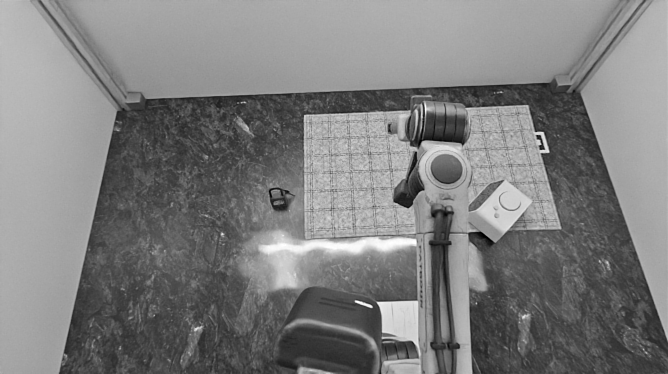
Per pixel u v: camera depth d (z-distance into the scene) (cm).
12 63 84.4
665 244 94.4
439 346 35.7
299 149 118.0
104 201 112.5
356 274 102.7
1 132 80.9
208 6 97.6
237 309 99.8
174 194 113.0
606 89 112.4
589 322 96.9
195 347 96.4
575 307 98.3
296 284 102.0
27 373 85.2
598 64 113.5
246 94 126.2
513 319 97.5
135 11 98.2
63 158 99.3
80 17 99.2
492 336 96.0
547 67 119.9
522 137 117.6
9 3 84.2
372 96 125.2
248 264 104.4
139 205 111.8
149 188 113.9
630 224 105.3
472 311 98.5
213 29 103.7
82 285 103.1
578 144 116.8
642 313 97.4
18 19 86.5
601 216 107.7
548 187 111.0
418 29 105.8
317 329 26.8
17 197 84.3
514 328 96.7
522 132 118.3
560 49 113.7
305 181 113.3
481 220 101.1
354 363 26.6
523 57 115.9
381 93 125.6
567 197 110.1
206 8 98.1
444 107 40.9
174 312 99.8
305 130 120.2
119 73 116.4
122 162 117.5
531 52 114.3
